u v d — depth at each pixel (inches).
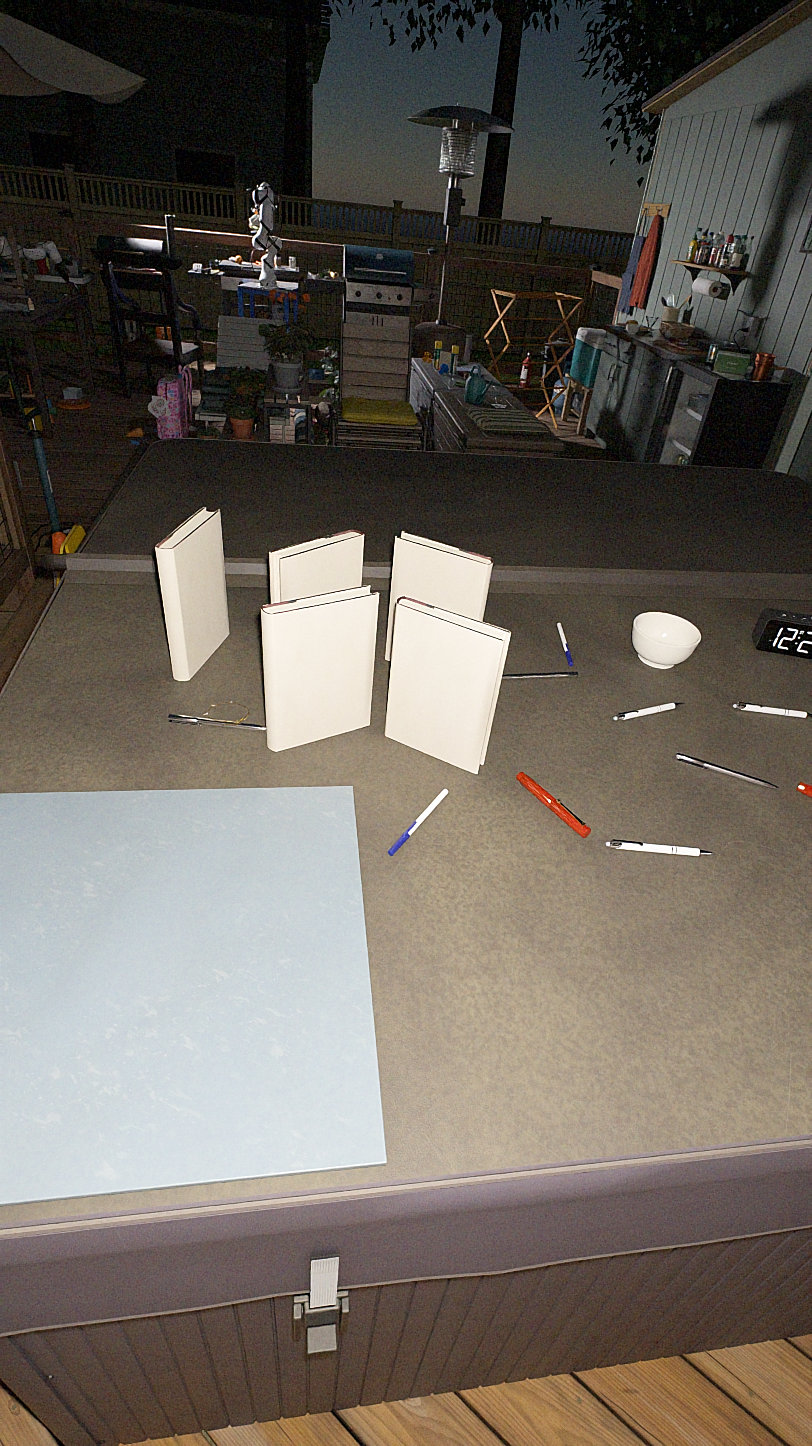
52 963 27.60
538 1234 26.97
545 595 56.06
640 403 212.75
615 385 229.29
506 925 31.30
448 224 221.43
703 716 45.04
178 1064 25.08
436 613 35.09
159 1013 26.45
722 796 39.26
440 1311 35.88
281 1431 45.09
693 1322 44.24
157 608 49.03
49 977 27.14
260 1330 33.83
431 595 42.36
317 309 455.65
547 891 32.97
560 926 31.54
